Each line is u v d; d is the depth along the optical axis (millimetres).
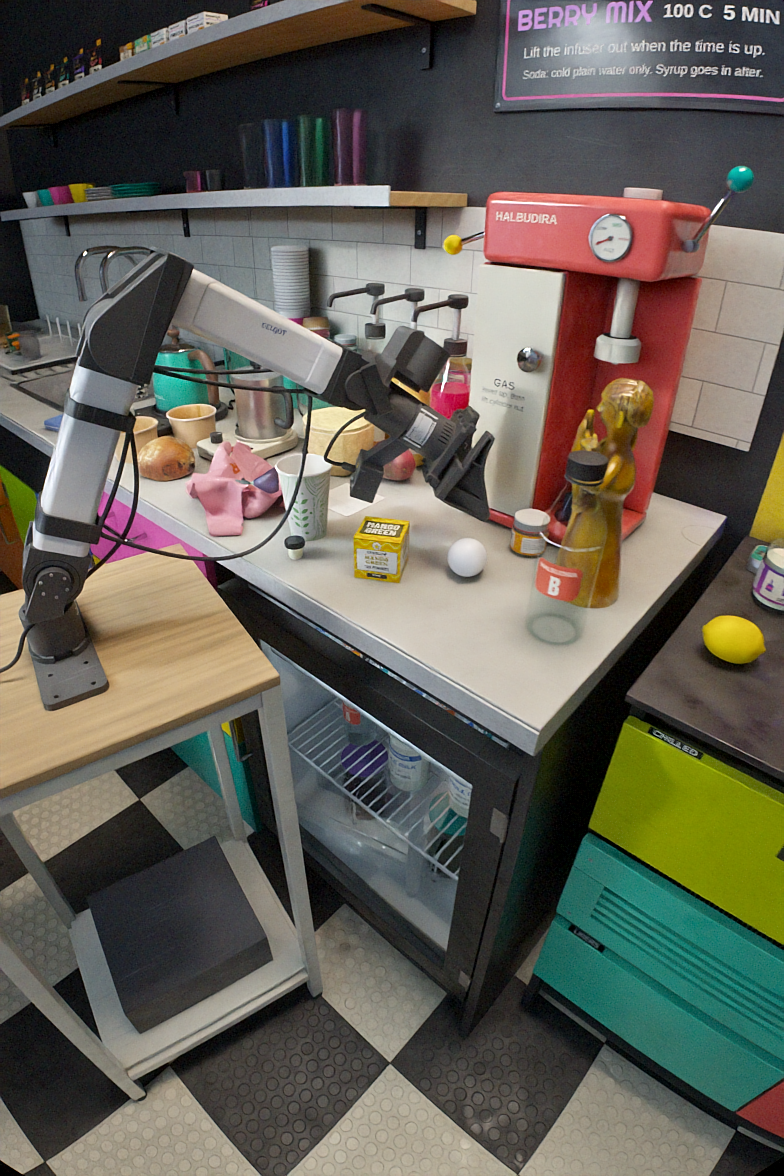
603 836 817
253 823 1376
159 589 812
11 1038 1042
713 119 737
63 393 1720
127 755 604
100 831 1468
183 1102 981
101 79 1285
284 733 723
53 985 1144
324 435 1003
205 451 1118
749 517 939
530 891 900
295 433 1184
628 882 765
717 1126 924
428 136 1031
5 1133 878
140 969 969
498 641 686
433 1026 1114
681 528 922
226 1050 1066
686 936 730
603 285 780
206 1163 895
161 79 1331
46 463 1353
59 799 1543
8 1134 878
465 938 912
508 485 873
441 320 1174
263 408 1110
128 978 955
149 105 1496
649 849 716
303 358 636
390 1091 1014
